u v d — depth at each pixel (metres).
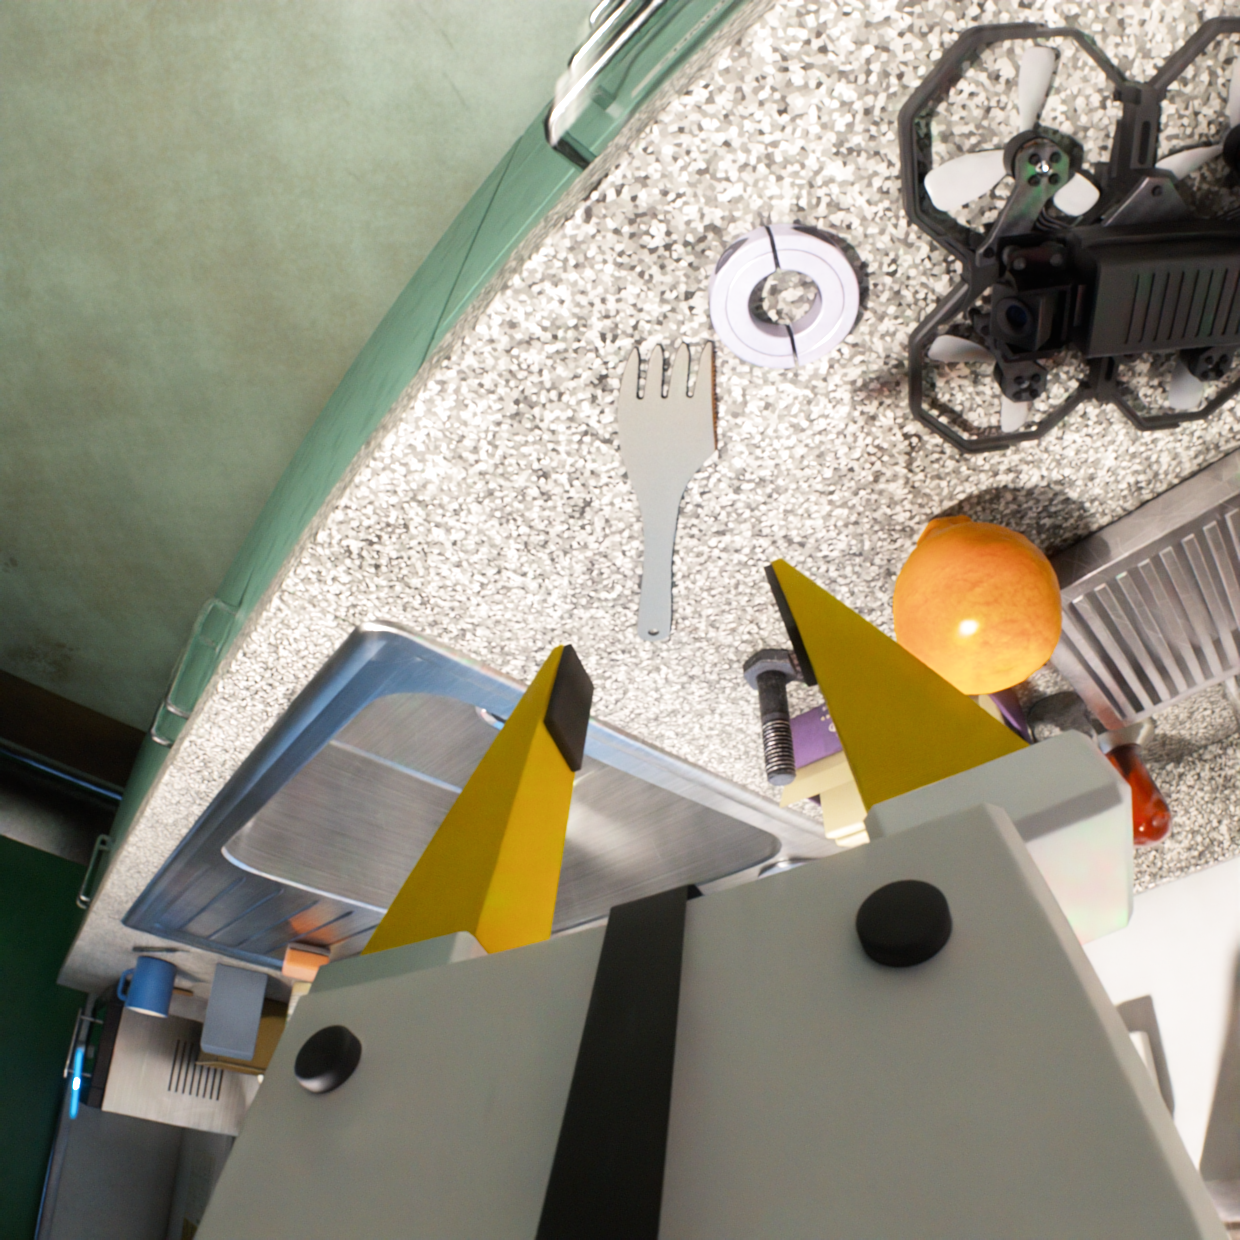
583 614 0.370
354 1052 0.053
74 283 1.018
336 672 0.404
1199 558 0.292
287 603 0.362
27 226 0.920
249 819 0.581
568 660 0.153
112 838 1.360
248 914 0.831
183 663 0.691
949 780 0.069
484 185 0.795
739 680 0.415
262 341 1.155
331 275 1.067
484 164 0.937
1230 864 0.451
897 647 0.099
